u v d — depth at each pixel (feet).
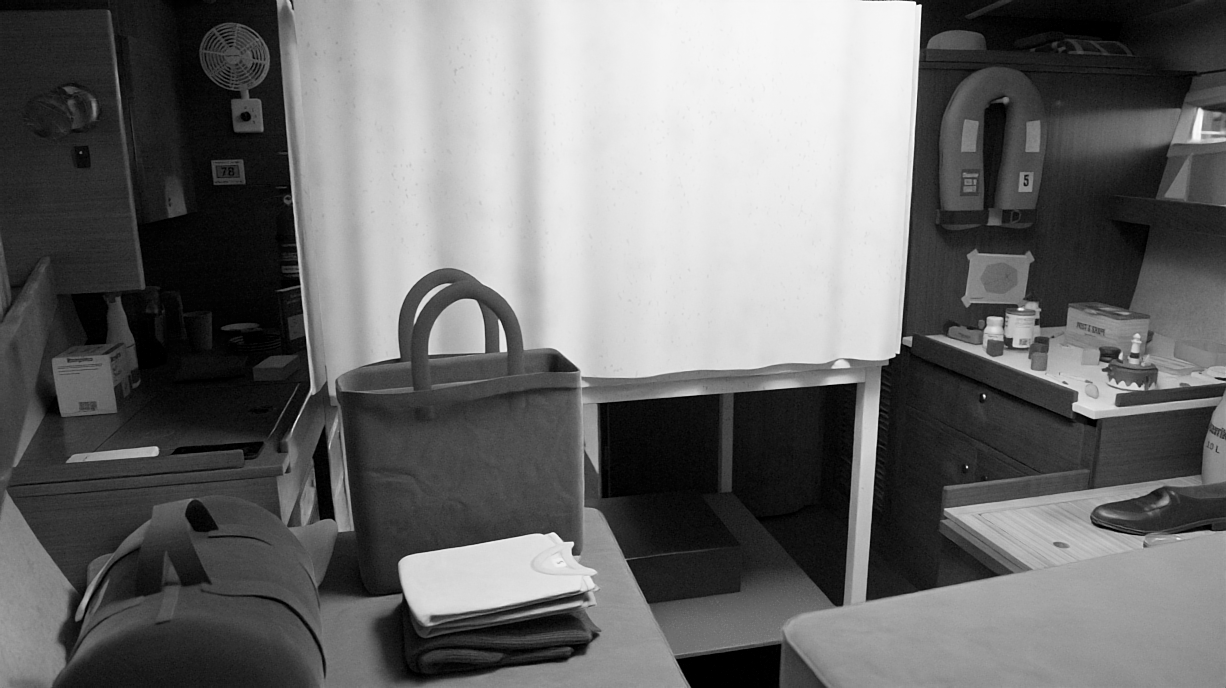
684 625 6.117
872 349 5.250
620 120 4.626
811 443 9.513
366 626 3.573
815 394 9.382
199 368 6.338
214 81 7.215
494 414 3.811
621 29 4.518
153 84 6.505
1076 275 8.208
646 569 6.346
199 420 5.260
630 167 4.688
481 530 3.911
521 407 3.850
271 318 8.163
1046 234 8.025
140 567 2.521
